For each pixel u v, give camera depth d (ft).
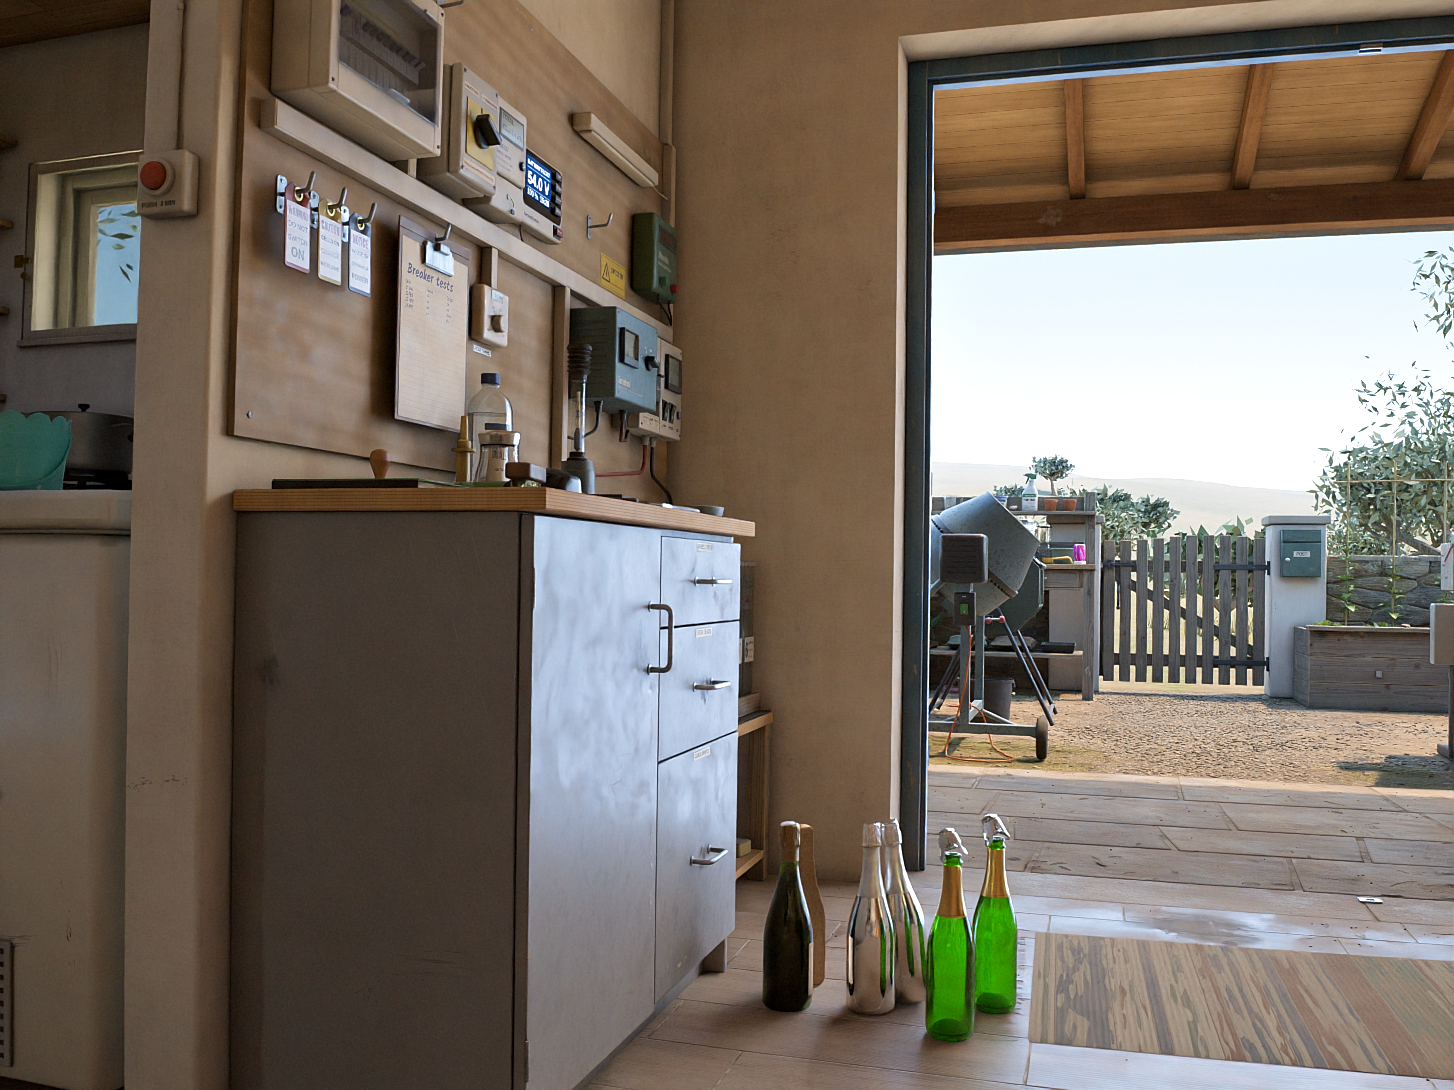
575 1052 5.337
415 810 5.024
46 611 5.542
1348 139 14.587
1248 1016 6.957
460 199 7.094
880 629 10.070
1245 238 16.659
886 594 10.062
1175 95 14.088
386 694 5.075
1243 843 11.677
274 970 5.204
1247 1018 6.913
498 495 4.912
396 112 5.861
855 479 10.158
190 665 5.126
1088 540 27.367
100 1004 5.440
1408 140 14.482
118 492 5.525
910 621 10.525
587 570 5.433
